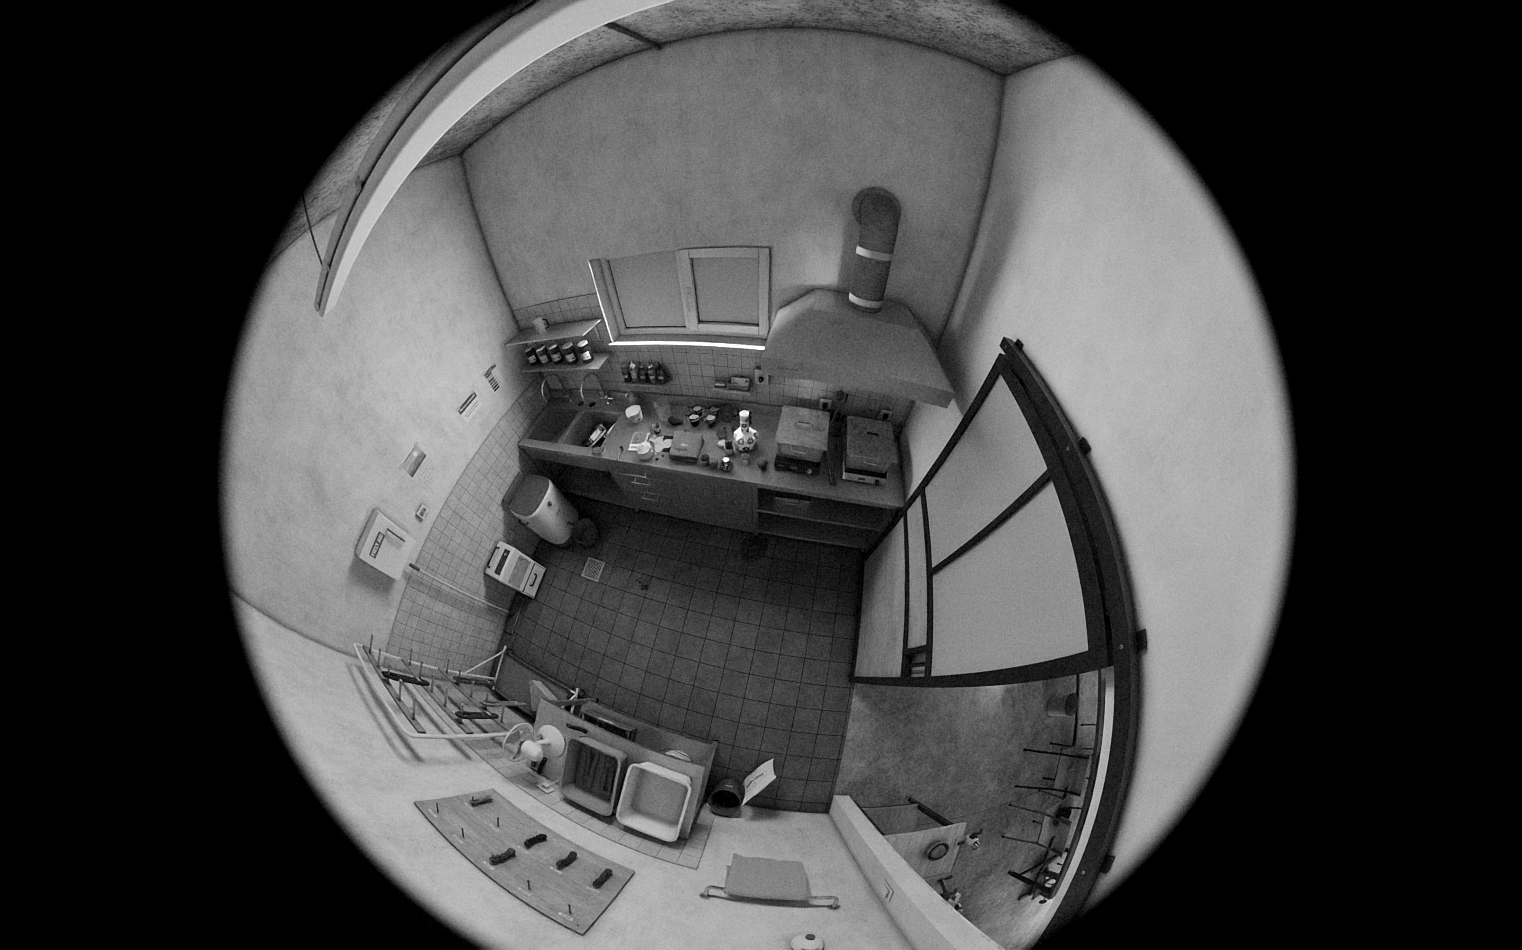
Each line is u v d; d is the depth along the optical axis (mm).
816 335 1249
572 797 816
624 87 481
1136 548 280
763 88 542
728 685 1982
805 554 2600
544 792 788
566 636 2117
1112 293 288
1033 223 498
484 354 1601
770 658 2104
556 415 2526
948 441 1255
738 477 1962
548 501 2199
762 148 827
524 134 565
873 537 2280
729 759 1638
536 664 1932
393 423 949
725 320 1837
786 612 2314
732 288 1634
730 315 1800
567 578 2423
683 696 1919
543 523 2195
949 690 1835
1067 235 369
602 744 1116
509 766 836
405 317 815
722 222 1191
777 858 766
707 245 1399
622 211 1140
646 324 1952
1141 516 278
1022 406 713
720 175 968
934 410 1544
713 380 2125
